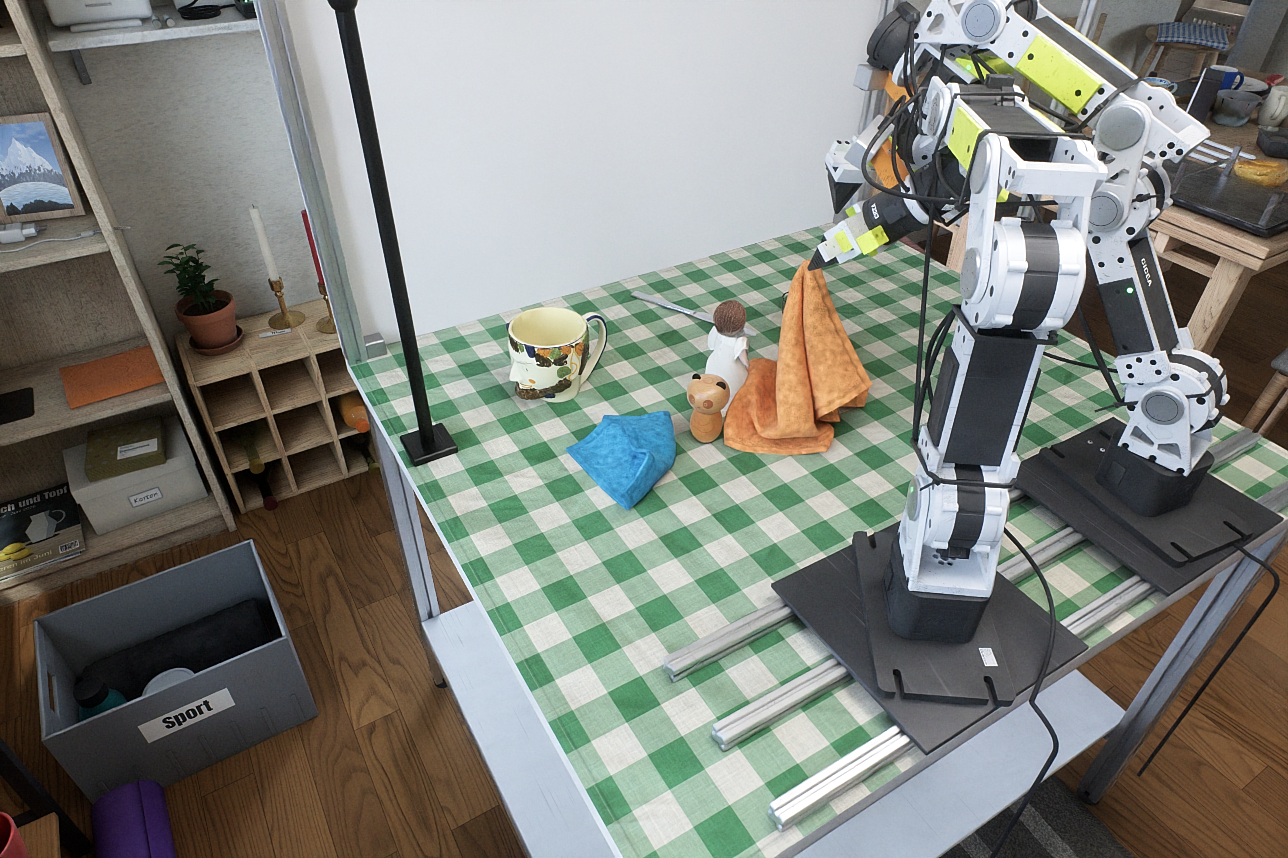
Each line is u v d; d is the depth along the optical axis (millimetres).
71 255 1598
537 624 877
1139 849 1514
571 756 760
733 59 1345
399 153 1148
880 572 892
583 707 800
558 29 1169
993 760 1400
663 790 735
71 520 2013
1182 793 1599
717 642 837
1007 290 625
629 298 1423
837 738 777
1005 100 776
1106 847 1510
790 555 959
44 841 1353
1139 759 1653
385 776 1607
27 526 1995
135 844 1395
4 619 1892
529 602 900
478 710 1464
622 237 1423
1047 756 1407
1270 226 1810
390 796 1576
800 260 1542
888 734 758
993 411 718
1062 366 1273
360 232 1180
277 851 1494
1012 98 776
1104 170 593
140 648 1667
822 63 1442
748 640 855
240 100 1887
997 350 687
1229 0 6140
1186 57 5851
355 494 2231
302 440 2174
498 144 1215
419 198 1198
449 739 1670
